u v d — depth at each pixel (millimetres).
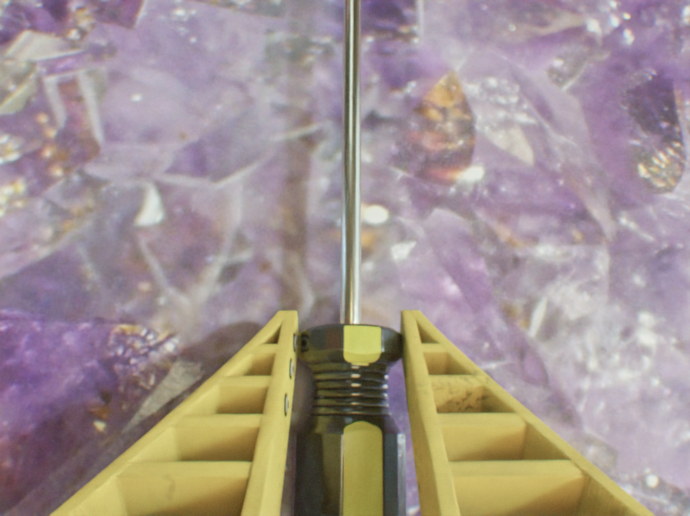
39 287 137
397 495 111
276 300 139
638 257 148
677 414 137
